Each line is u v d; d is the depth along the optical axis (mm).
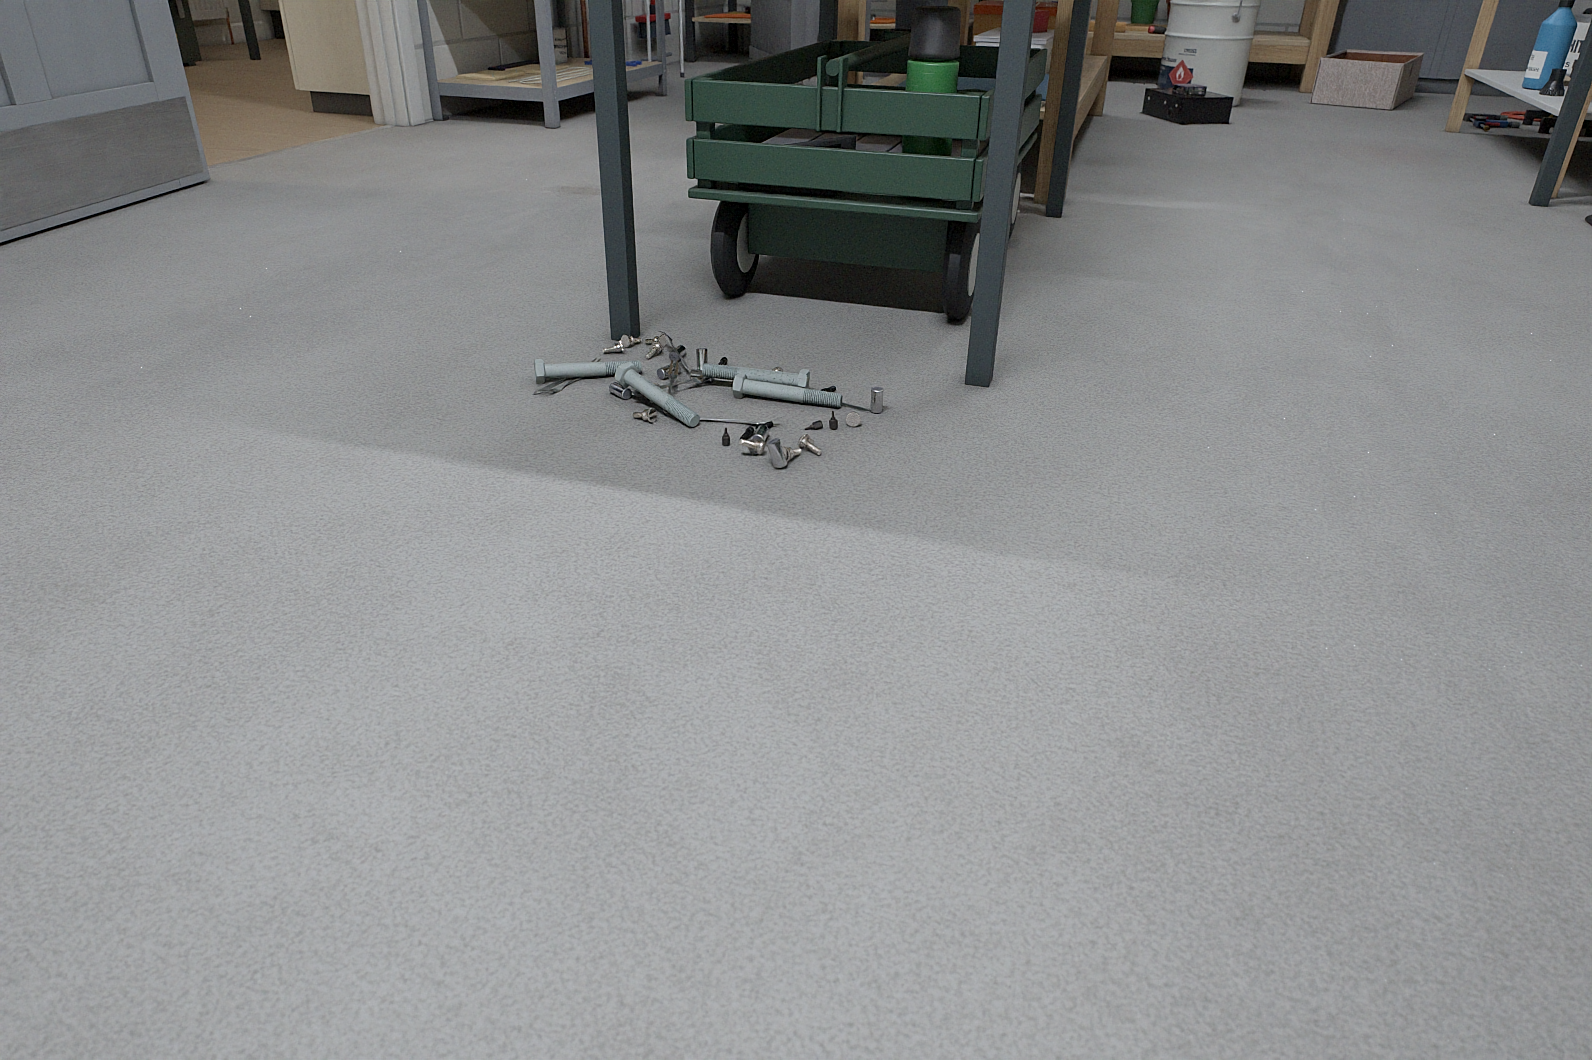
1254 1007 632
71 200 2219
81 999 624
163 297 1804
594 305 1802
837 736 840
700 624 974
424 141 3173
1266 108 4099
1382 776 809
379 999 627
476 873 712
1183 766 816
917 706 875
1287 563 1086
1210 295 1909
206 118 3489
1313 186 2787
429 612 984
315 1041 603
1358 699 892
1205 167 3000
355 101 3577
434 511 1155
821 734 842
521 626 966
